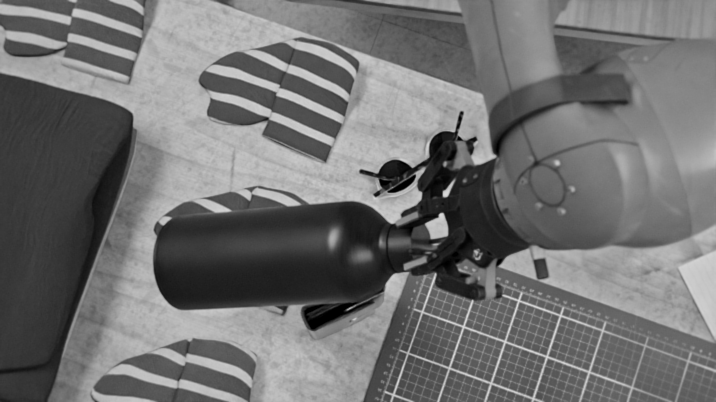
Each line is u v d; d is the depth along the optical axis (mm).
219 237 1220
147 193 1566
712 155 836
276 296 1205
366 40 2428
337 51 1576
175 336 1535
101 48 1585
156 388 1516
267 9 2439
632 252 1551
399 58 2422
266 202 1538
